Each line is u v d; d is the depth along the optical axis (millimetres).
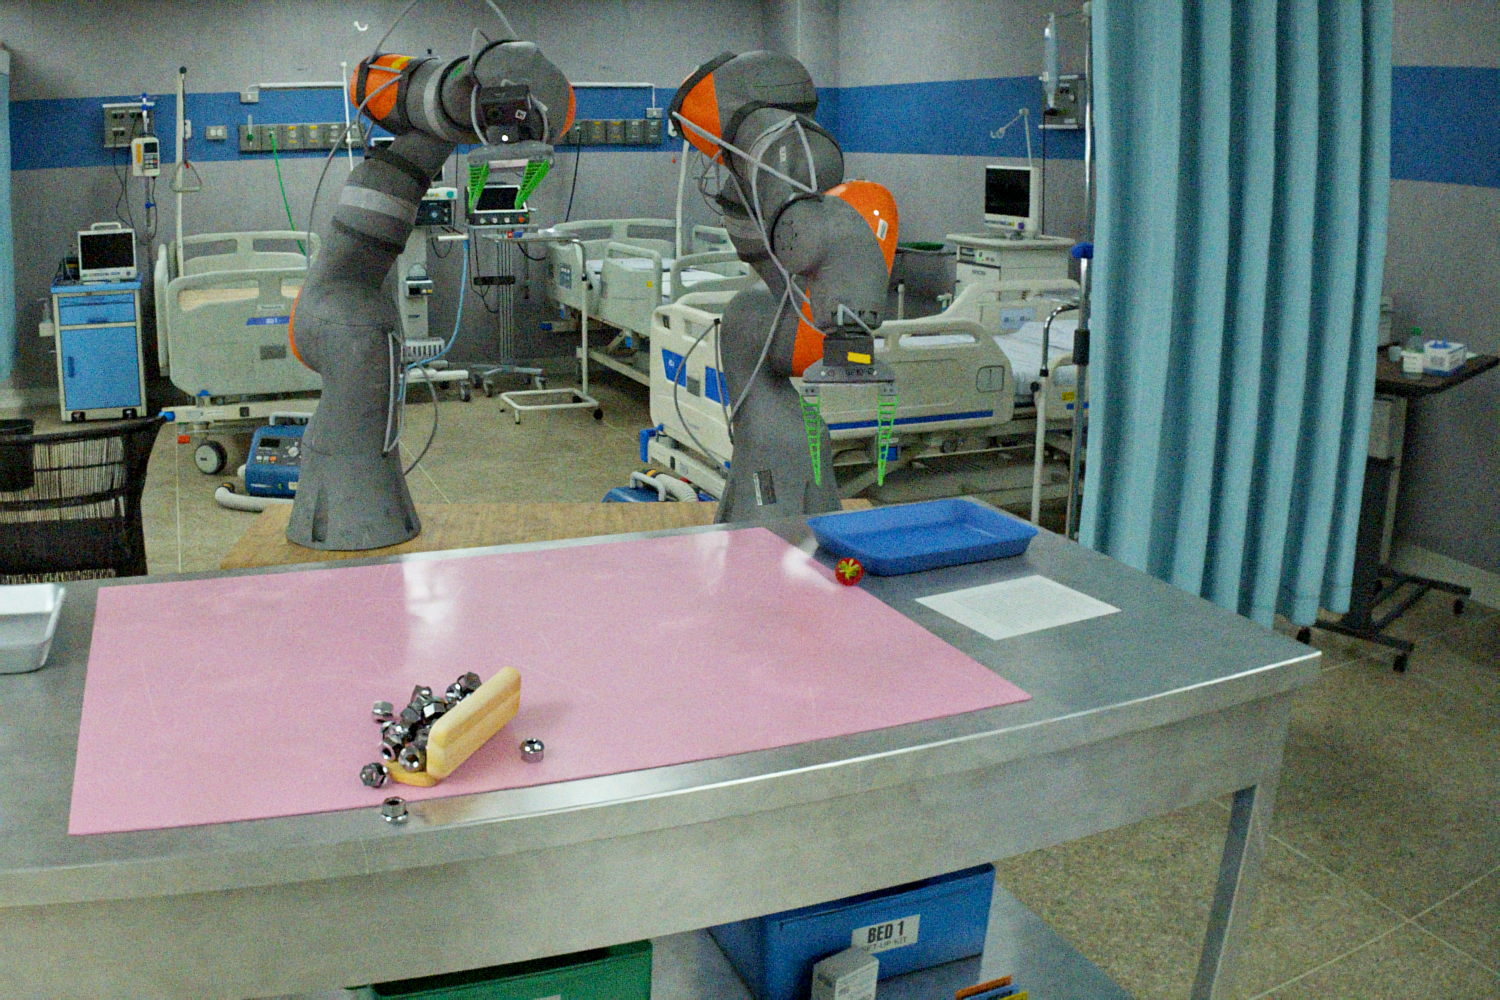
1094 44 2687
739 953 1849
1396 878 2335
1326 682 3381
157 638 1560
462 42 8102
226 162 7815
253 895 1110
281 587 1753
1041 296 4283
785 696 1388
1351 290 2890
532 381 8315
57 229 7588
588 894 1205
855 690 1397
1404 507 4272
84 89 7498
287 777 1209
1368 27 2855
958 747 1276
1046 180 6322
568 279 7722
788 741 1279
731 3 8558
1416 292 4172
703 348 4497
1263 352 2979
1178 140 2677
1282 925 2252
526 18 8190
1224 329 2917
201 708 1361
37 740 1274
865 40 7932
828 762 1237
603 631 1590
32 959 1060
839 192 1749
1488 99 3746
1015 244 5692
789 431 2243
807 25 8171
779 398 2271
